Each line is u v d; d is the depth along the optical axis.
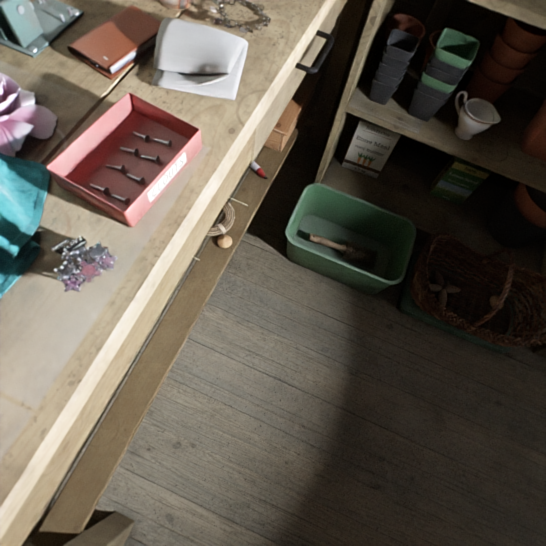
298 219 1.327
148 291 0.350
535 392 1.231
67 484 0.782
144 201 0.354
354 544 1.007
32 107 0.394
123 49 0.433
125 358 0.438
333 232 1.388
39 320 0.316
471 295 1.303
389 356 1.227
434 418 1.162
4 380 0.295
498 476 1.114
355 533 1.017
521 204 1.175
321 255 1.167
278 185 1.452
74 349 0.310
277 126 1.128
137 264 0.345
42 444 0.280
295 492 1.041
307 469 1.067
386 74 0.952
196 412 1.096
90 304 0.326
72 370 0.303
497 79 0.966
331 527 1.017
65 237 0.348
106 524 0.860
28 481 0.278
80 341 0.313
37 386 0.295
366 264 1.318
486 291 1.312
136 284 0.338
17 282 0.327
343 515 1.031
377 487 1.068
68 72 0.430
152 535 0.967
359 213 1.311
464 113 0.953
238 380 1.146
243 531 0.991
